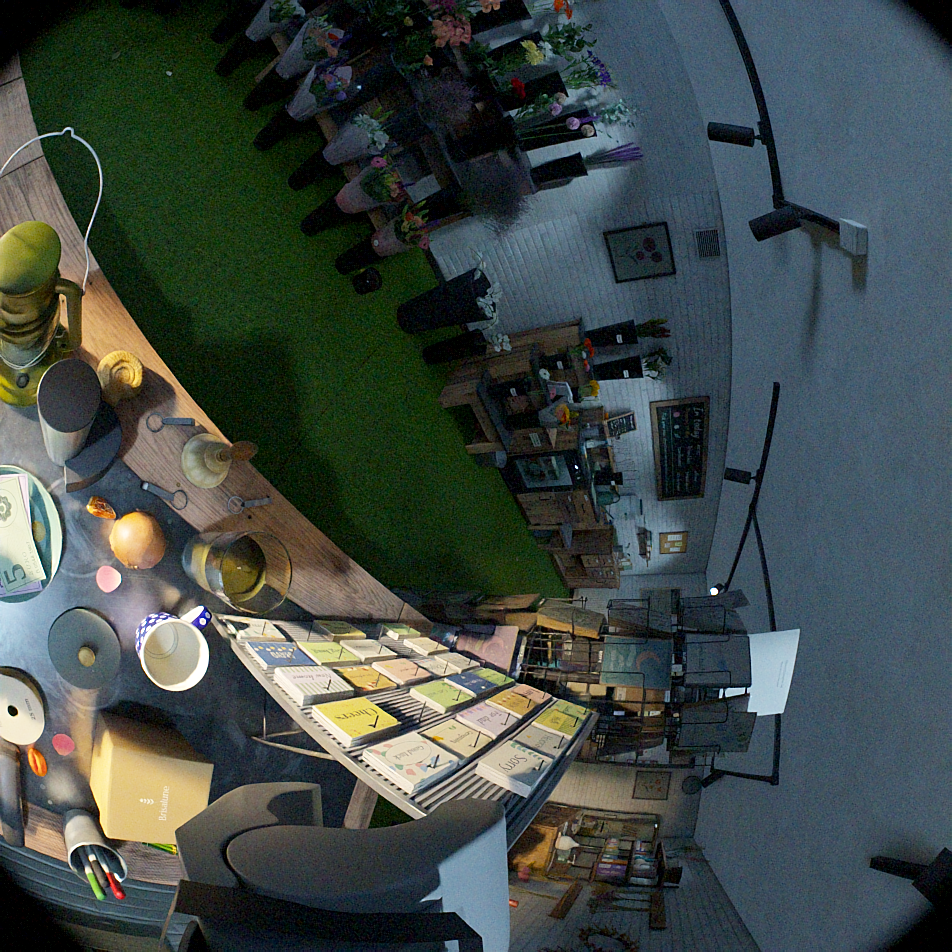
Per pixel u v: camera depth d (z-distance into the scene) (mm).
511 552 3809
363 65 1206
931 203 245
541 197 2177
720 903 889
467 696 478
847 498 1033
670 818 2939
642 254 2299
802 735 1087
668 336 2531
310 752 371
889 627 647
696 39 806
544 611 955
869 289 659
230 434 1262
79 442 182
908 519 619
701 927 669
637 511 4101
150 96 558
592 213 2181
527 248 2514
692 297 2430
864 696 685
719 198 1794
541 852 1858
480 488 3276
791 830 766
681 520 4464
